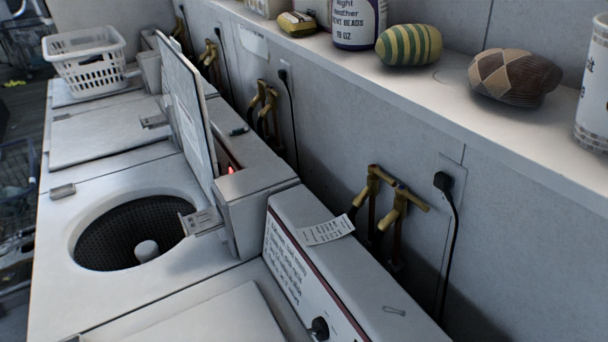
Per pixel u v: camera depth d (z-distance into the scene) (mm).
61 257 1097
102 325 908
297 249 840
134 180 1393
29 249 2189
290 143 1403
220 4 1045
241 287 939
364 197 919
